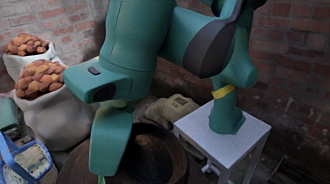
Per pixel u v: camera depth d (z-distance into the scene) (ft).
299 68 3.821
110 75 0.720
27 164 2.029
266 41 4.093
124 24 0.659
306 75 3.783
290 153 4.934
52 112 2.049
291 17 3.504
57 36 5.191
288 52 3.847
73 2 5.173
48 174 1.733
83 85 0.647
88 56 6.153
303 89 3.962
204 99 6.604
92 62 0.786
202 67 0.841
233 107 2.643
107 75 0.717
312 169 4.635
